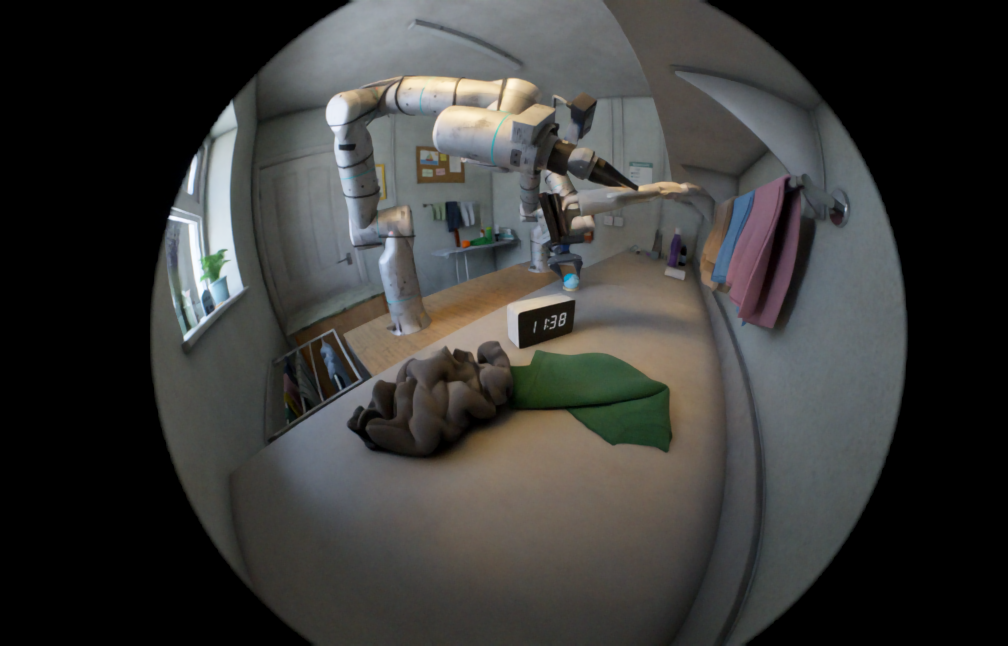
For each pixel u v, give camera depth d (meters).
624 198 0.292
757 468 0.134
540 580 0.129
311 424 0.260
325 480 0.185
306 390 0.556
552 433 0.295
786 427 0.121
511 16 0.296
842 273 0.055
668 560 0.124
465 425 0.279
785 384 0.149
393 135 1.236
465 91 0.249
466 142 0.257
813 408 0.085
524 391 0.352
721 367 0.386
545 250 1.290
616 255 1.526
